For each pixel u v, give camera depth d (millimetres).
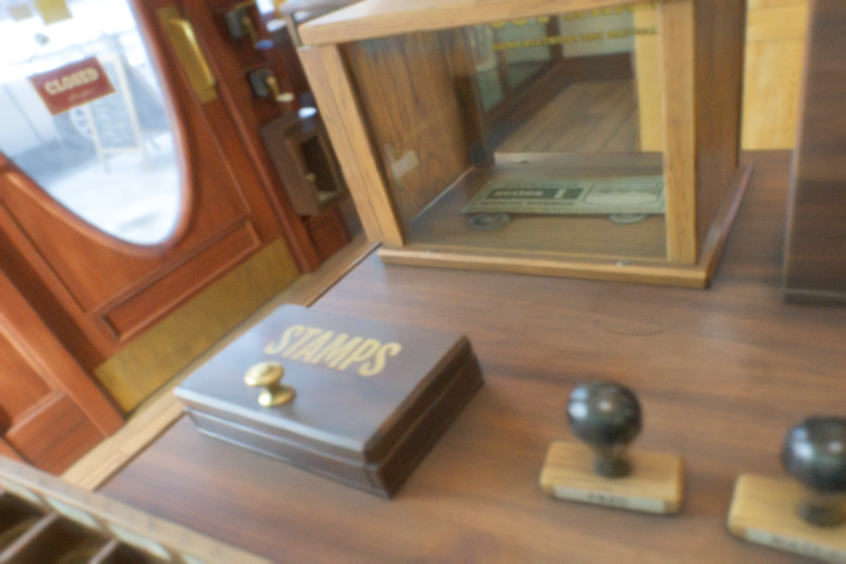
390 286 467
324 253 2781
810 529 227
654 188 480
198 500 320
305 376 326
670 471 260
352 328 356
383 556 270
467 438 319
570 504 274
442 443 320
